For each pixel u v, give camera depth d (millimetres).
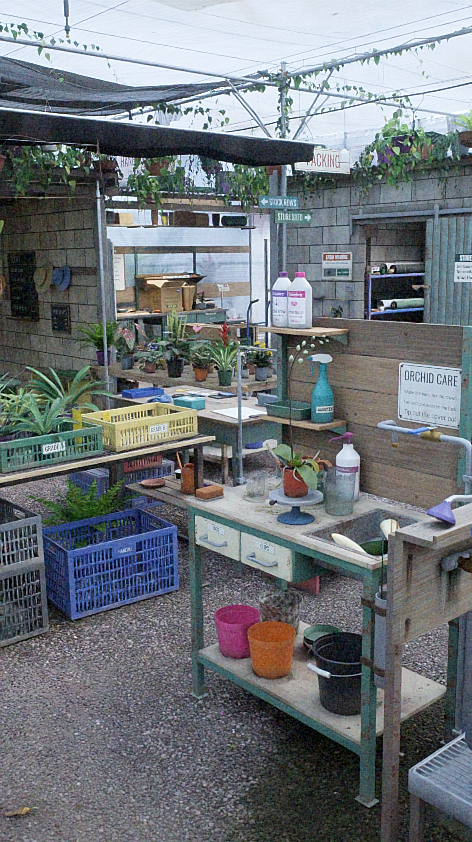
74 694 3214
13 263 9978
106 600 3951
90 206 8499
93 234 8532
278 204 7799
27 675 3372
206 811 2522
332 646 2811
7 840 2412
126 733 2946
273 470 6539
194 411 4103
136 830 2449
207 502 2992
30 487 6153
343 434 3032
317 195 9034
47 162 10146
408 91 8851
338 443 3080
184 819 2493
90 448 3834
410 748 2828
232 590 4199
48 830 2455
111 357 8763
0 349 10640
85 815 2516
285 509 2895
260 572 4423
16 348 10281
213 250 13266
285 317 3061
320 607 3980
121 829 2454
